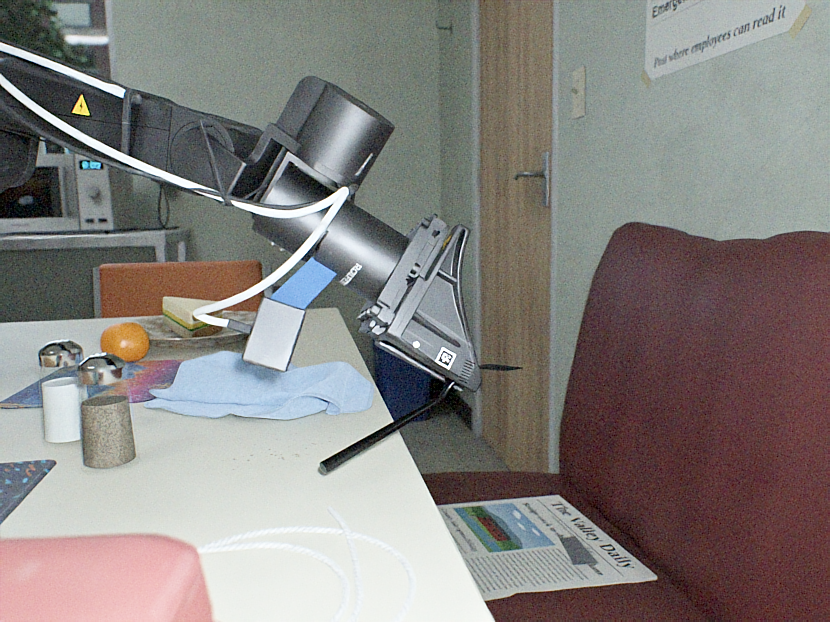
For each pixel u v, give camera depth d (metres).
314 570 0.364
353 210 0.498
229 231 3.060
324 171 0.472
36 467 0.519
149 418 0.641
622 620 0.849
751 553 0.790
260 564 0.372
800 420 0.750
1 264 2.907
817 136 0.923
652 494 0.999
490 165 2.463
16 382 0.790
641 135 1.378
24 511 0.445
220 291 1.677
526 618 0.839
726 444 0.860
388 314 0.475
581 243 1.687
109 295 1.656
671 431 0.976
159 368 0.838
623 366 1.140
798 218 0.964
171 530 0.414
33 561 0.232
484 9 2.445
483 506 1.156
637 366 1.094
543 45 1.912
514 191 2.215
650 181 1.352
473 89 2.578
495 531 1.067
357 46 3.046
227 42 2.944
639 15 1.364
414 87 3.118
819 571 0.694
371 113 0.473
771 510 0.770
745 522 0.806
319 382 0.639
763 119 1.025
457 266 0.497
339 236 0.487
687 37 1.204
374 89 3.087
